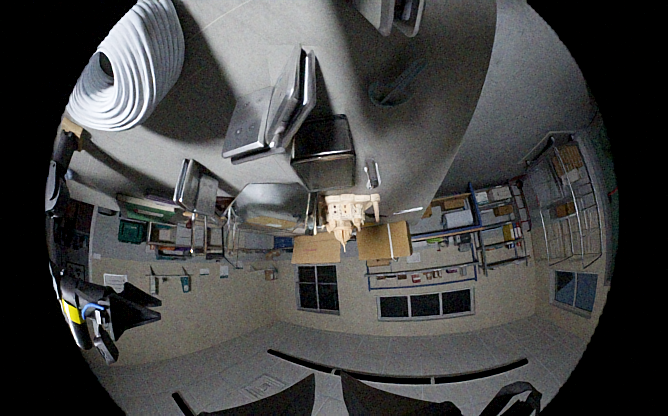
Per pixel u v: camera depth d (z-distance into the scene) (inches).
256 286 159.12
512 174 78.55
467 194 93.46
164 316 71.21
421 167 13.83
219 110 6.22
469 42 3.15
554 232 53.01
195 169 9.87
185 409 25.57
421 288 116.79
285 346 112.21
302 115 3.79
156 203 13.82
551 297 48.99
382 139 9.92
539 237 69.68
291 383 67.61
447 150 10.98
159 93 2.99
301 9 2.82
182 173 8.76
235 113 5.44
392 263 131.83
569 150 26.39
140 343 46.26
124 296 5.20
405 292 121.76
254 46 3.80
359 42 4.10
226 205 16.93
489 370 41.51
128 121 2.91
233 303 128.93
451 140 9.71
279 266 184.96
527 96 22.74
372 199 20.27
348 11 2.97
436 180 16.90
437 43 3.67
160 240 82.84
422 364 71.62
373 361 86.15
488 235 99.94
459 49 3.62
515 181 91.05
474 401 29.25
